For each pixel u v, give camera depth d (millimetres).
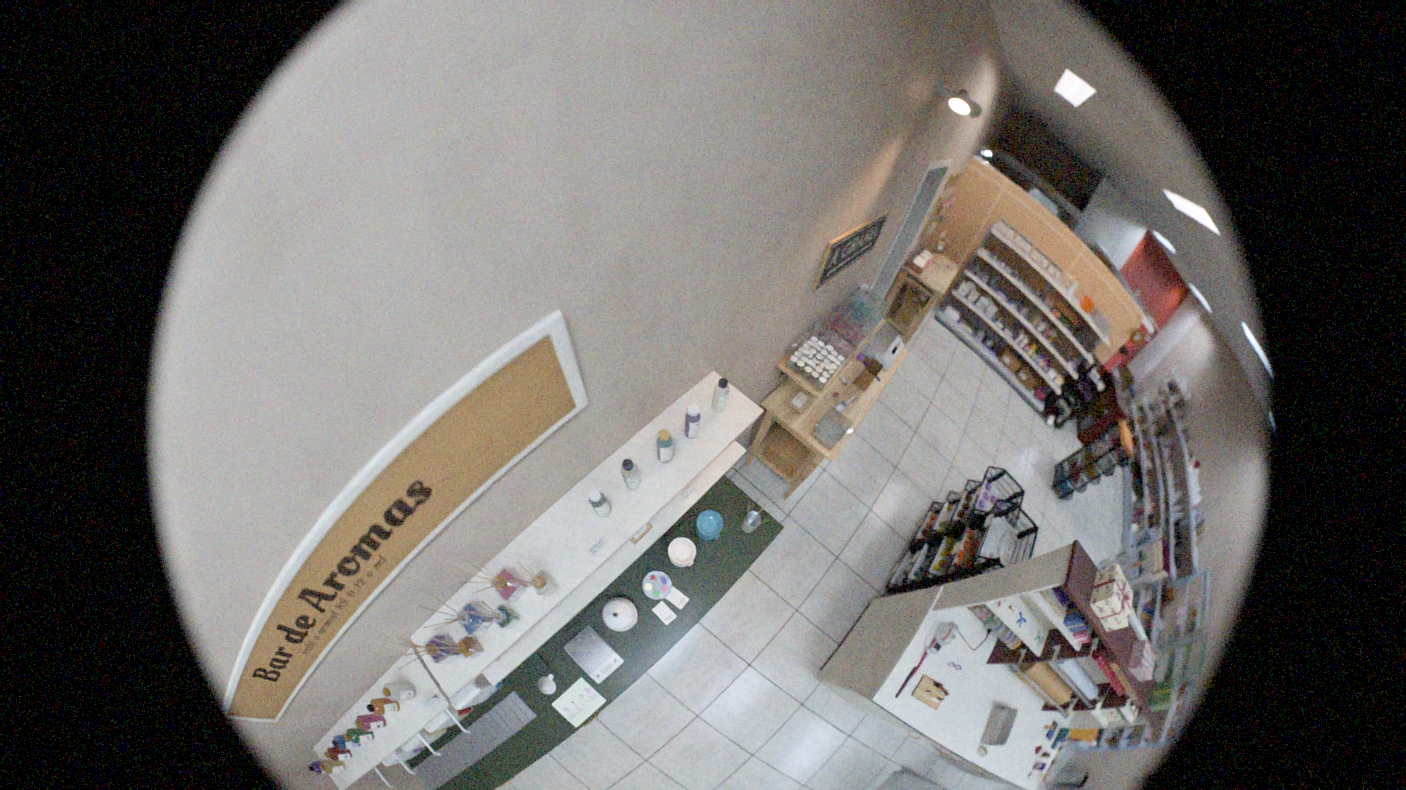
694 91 373
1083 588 666
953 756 1337
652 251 593
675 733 1747
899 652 1396
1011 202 2484
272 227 94
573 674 1201
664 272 662
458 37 117
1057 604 835
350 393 288
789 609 2242
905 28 436
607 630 1321
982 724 1079
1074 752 1142
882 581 2371
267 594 198
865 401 2082
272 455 196
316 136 80
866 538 2535
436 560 619
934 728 1111
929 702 1177
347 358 262
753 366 1498
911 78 674
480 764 864
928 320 3963
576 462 885
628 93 315
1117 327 2118
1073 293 2471
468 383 444
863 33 411
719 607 2219
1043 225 2330
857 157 868
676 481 991
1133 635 522
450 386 434
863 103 653
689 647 2066
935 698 1186
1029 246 2491
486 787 797
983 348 3678
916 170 1392
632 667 1253
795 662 2054
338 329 233
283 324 161
